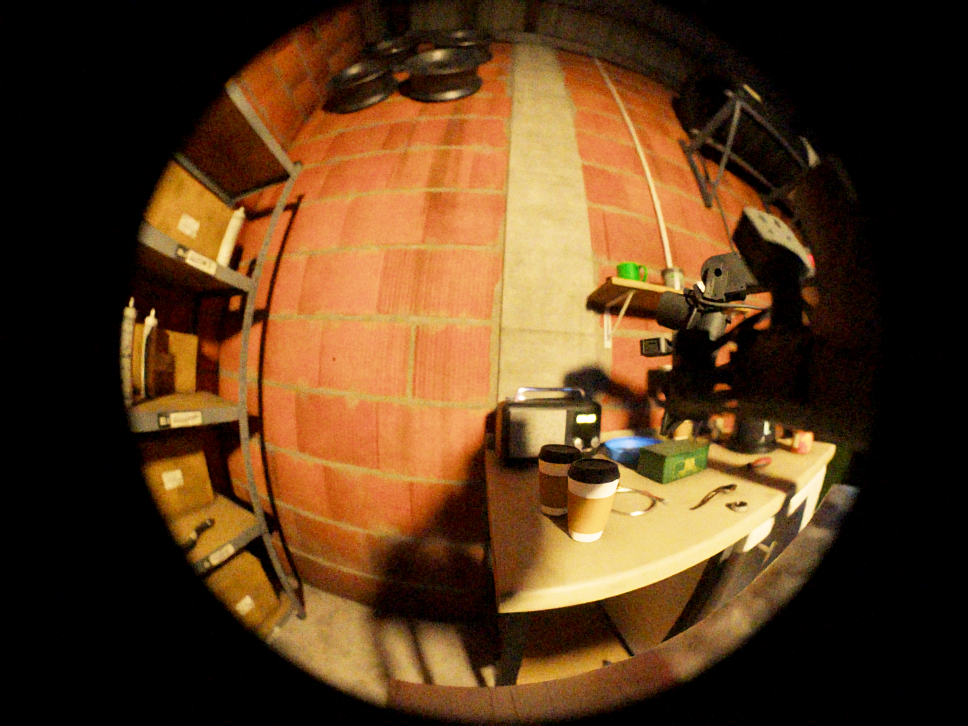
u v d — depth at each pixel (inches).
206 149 9.50
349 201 31.45
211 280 17.10
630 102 40.87
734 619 2.73
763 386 3.46
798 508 8.84
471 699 2.06
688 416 5.11
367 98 31.57
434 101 35.23
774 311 3.54
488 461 23.67
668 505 12.59
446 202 32.64
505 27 48.24
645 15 26.91
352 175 31.94
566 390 25.11
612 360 32.35
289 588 16.40
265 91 15.54
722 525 8.48
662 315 14.26
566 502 13.15
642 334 33.10
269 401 27.26
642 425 31.82
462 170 33.44
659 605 13.24
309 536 25.24
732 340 4.68
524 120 35.04
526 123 34.96
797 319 3.06
